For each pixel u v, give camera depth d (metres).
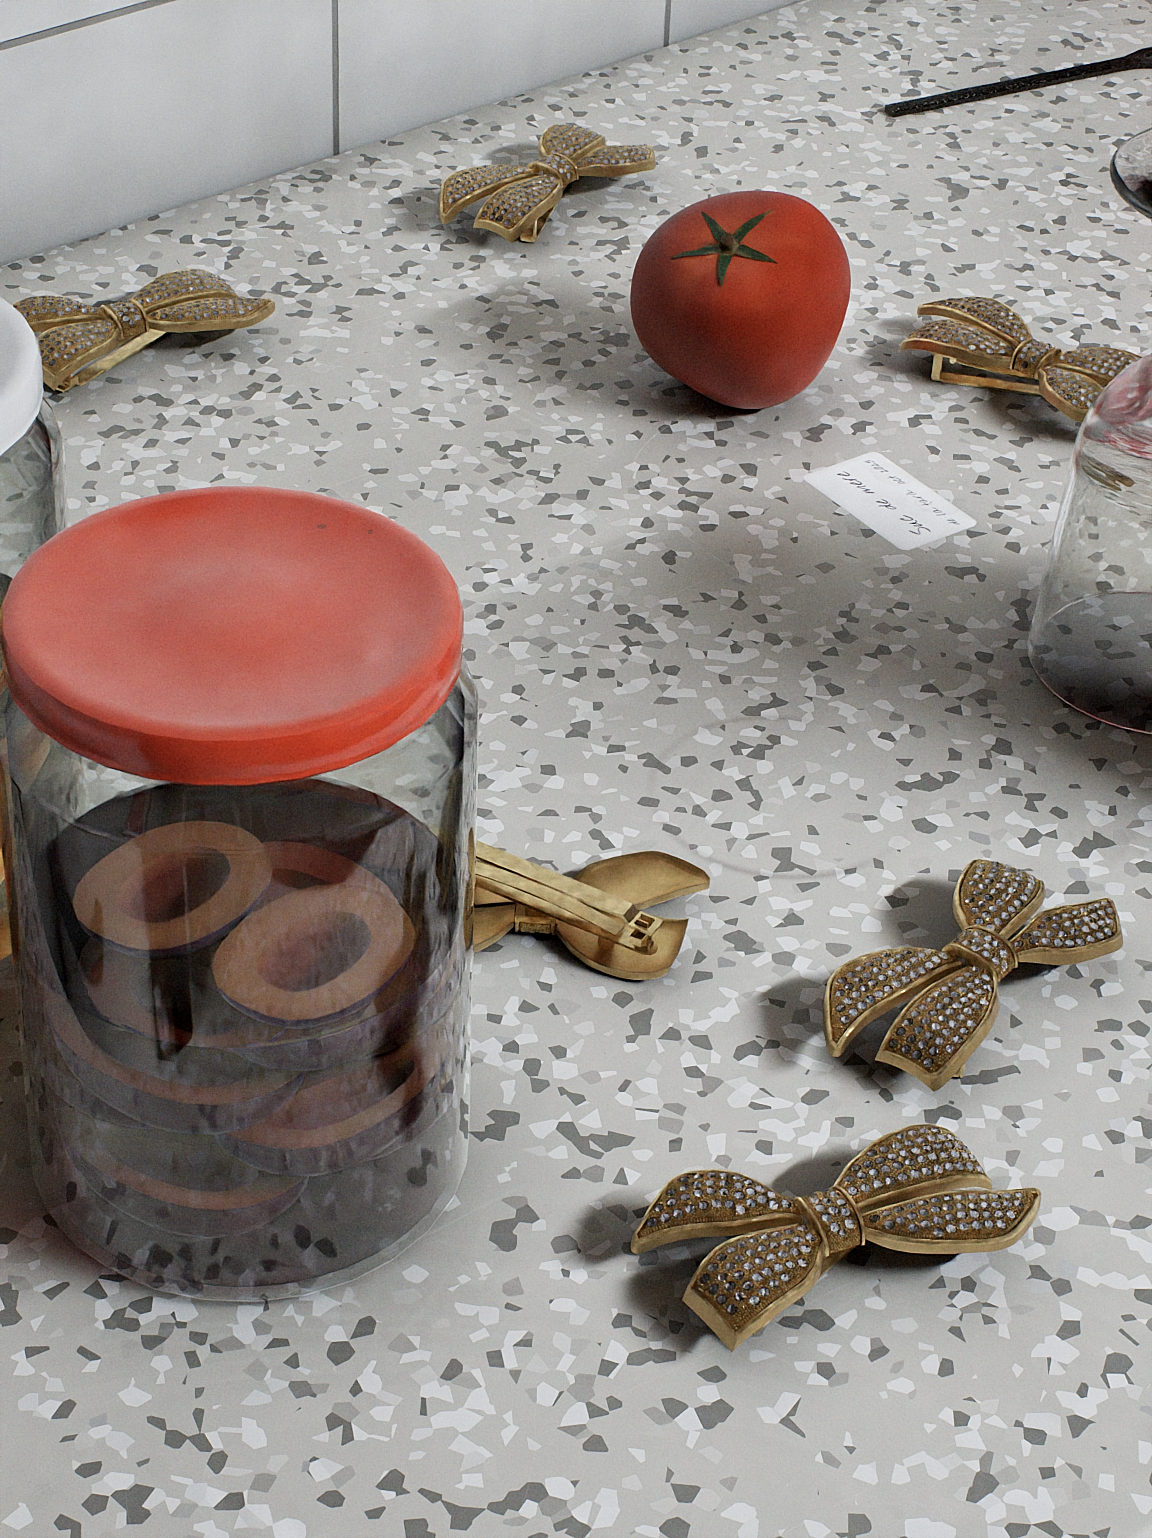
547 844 0.748
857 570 0.849
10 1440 0.595
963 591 0.843
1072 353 0.921
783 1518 0.586
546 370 0.931
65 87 0.957
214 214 1.004
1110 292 0.983
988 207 1.028
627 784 0.768
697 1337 0.622
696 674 0.807
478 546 0.852
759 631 0.824
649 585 0.839
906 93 1.097
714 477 0.885
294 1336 0.618
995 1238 0.628
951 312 0.943
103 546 0.591
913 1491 0.593
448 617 0.574
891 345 0.951
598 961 0.710
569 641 0.817
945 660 0.816
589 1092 0.678
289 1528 0.580
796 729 0.789
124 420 0.898
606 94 1.087
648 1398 0.609
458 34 1.055
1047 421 0.917
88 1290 0.626
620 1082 0.681
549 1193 0.653
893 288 0.980
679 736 0.785
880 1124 0.674
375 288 0.968
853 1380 0.615
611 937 0.711
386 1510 0.584
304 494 0.606
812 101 1.089
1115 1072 0.690
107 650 0.564
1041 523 0.872
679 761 0.776
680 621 0.826
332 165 1.035
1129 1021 0.704
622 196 1.024
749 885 0.738
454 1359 0.615
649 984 0.708
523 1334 0.621
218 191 1.018
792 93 1.093
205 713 0.549
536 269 0.982
